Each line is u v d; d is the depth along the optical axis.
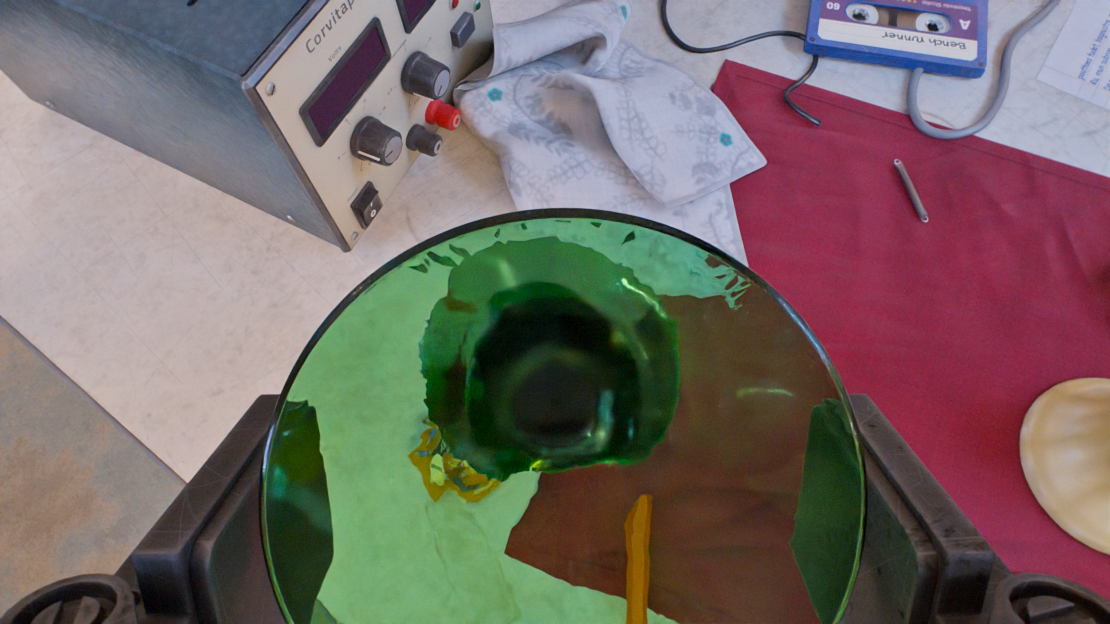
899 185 0.410
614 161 0.417
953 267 0.389
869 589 0.096
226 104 0.305
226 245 0.411
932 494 0.090
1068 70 0.439
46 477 1.232
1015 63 0.443
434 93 0.371
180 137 0.370
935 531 0.084
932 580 0.083
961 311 0.379
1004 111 0.429
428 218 0.414
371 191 0.382
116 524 1.197
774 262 0.394
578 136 0.423
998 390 0.361
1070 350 0.368
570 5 0.446
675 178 0.403
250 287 0.400
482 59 0.440
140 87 0.337
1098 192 0.404
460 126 0.439
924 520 0.086
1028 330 0.373
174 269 0.406
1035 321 0.375
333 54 0.316
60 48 0.345
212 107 0.316
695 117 0.418
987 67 0.443
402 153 0.402
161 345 0.388
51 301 0.401
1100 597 0.077
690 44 0.458
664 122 0.409
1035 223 0.398
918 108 0.432
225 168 0.377
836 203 0.407
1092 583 0.325
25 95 0.460
